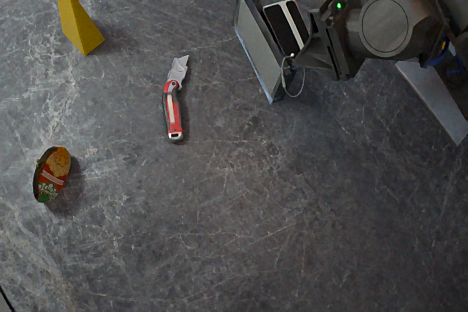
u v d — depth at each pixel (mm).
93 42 758
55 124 712
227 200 654
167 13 803
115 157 687
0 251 616
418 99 719
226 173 673
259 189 660
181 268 610
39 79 750
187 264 612
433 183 648
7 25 804
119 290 595
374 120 704
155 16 800
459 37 322
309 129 701
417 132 691
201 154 687
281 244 621
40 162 587
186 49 769
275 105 720
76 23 690
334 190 655
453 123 683
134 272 607
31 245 623
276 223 636
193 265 612
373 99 721
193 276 604
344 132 696
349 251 610
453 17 323
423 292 564
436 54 362
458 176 650
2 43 786
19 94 738
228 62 756
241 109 718
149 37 781
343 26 422
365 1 815
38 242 625
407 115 706
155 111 720
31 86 744
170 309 581
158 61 759
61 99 732
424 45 332
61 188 646
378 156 676
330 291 583
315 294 583
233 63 755
